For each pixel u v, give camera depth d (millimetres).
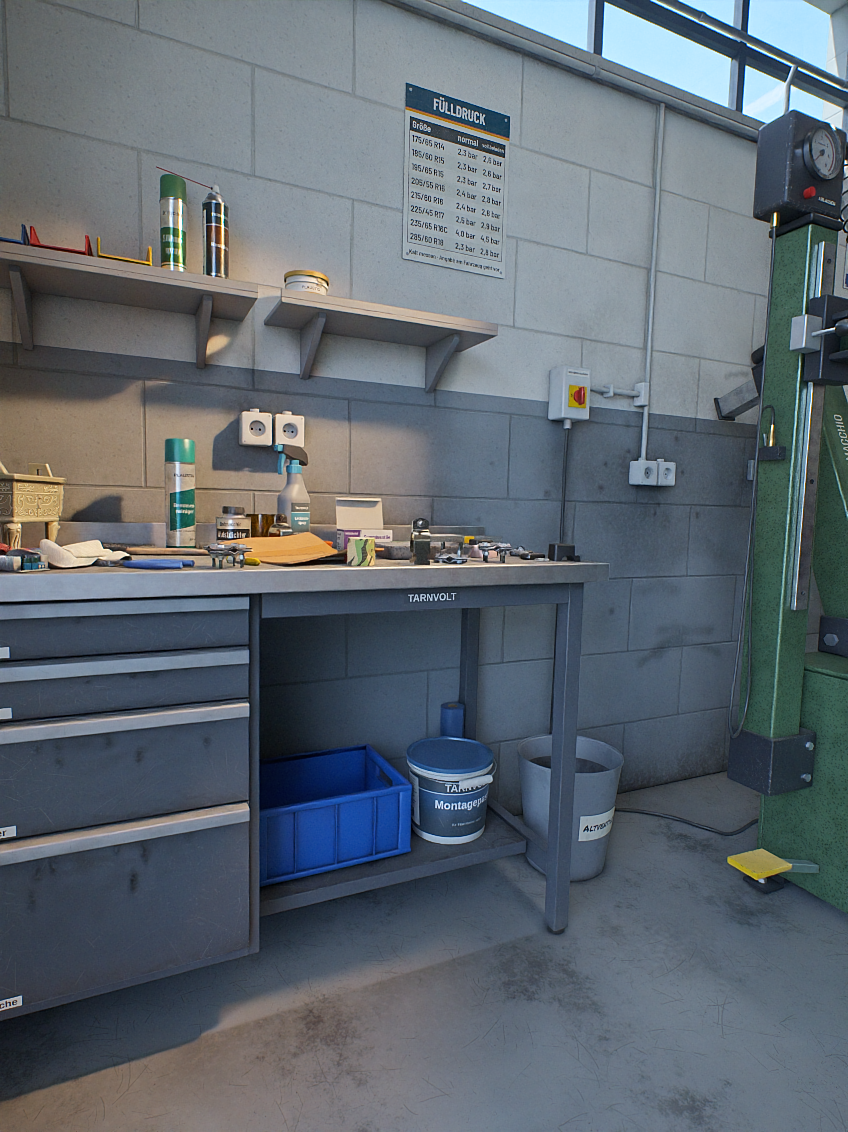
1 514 1165
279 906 1300
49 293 1368
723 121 2075
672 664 2258
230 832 1122
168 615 1046
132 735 1040
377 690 1790
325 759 1644
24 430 1382
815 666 1581
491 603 1303
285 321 1535
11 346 1358
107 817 1035
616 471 2072
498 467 1886
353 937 1439
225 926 1134
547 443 1950
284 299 1391
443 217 1736
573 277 1934
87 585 952
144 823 1047
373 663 1777
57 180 1365
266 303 1568
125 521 1482
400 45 1647
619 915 1540
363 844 1425
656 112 2006
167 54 1429
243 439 1525
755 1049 1162
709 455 2238
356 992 1276
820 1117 1033
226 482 1568
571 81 1868
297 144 1563
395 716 1821
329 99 1585
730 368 2242
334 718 1744
